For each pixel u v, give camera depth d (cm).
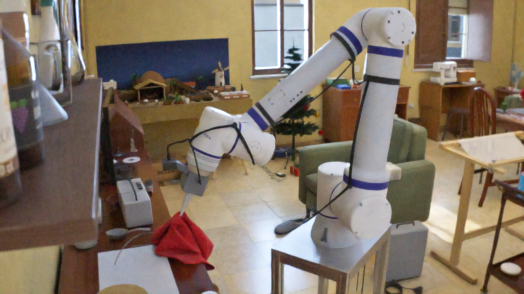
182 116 405.3
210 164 124.7
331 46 140.1
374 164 136.9
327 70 140.6
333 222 160.7
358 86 506.1
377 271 183.6
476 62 601.2
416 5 545.5
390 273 256.0
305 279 267.4
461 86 544.0
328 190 155.4
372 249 162.9
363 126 136.0
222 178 442.7
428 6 550.5
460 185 385.4
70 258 126.1
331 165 165.2
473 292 241.3
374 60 130.0
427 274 264.9
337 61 140.6
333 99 502.6
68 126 65.0
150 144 473.1
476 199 374.1
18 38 52.4
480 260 275.3
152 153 476.6
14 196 38.0
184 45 456.1
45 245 33.1
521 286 204.6
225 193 404.8
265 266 283.4
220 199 391.5
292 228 331.0
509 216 336.5
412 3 536.6
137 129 305.6
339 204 145.8
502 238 301.8
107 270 120.4
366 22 132.9
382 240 171.7
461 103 573.6
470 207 358.4
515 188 192.5
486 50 562.3
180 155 452.3
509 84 638.9
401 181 285.6
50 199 37.4
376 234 141.7
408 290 249.9
